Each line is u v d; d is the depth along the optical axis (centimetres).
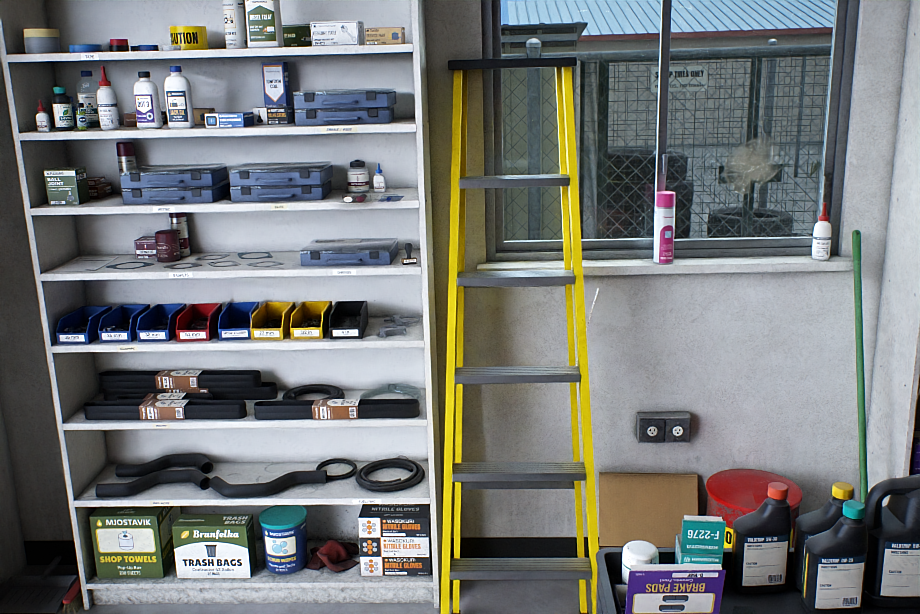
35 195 289.8
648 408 327.6
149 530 318.3
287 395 318.0
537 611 314.4
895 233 300.8
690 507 329.7
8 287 325.0
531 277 284.6
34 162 289.6
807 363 321.0
